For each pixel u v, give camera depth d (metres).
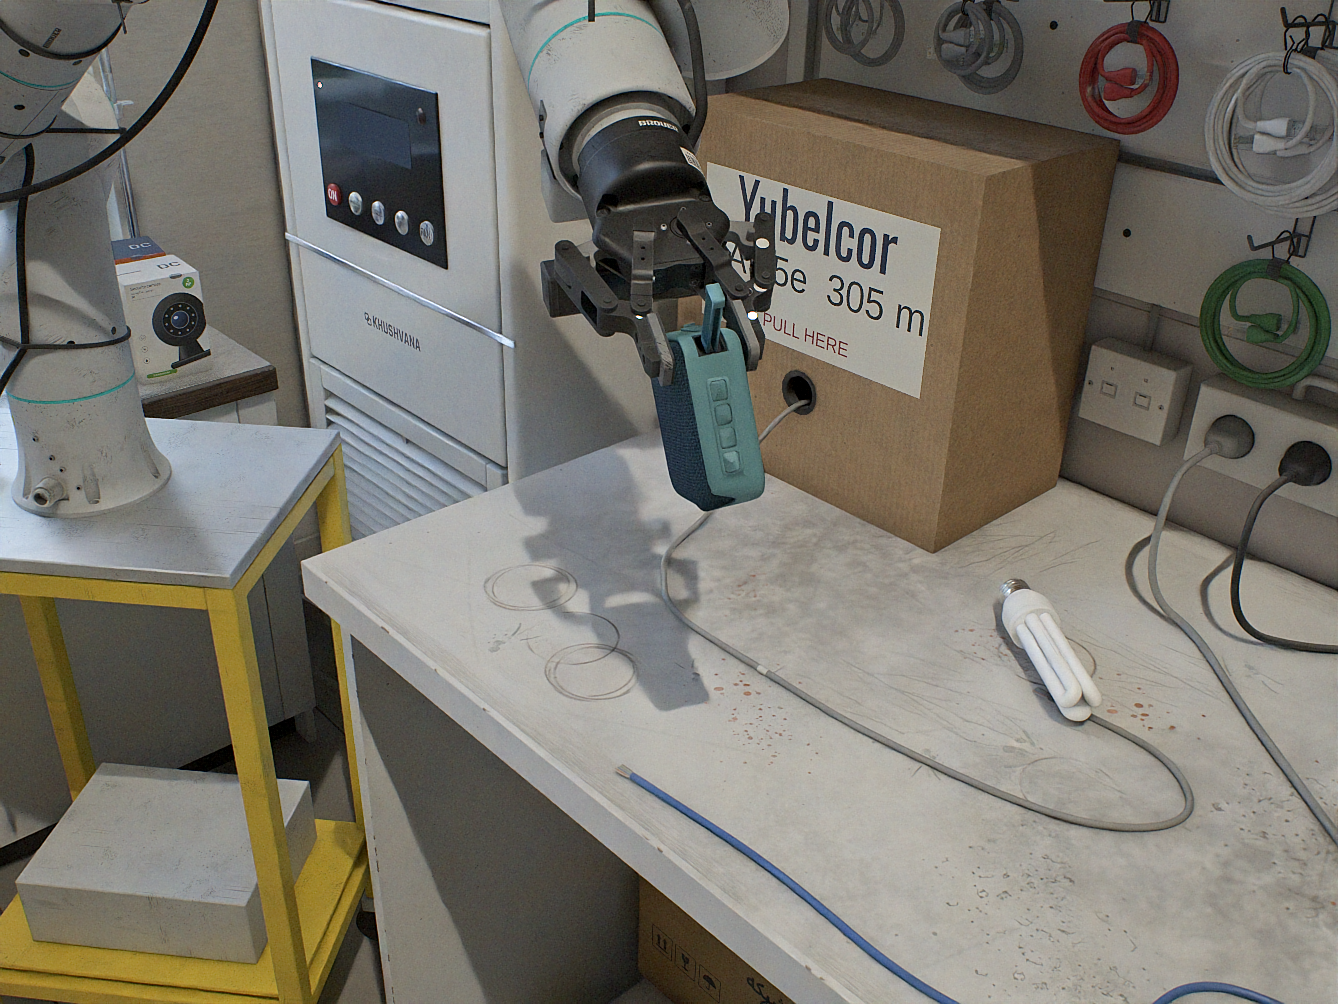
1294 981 0.737
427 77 1.319
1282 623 1.066
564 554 1.137
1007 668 1.002
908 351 1.099
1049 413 1.205
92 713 1.918
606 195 0.768
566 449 1.461
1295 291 1.004
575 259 0.738
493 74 1.236
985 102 1.203
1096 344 1.183
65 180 1.060
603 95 0.773
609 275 0.835
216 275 2.349
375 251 1.510
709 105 1.190
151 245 1.904
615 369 1.467
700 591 1.089
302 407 2.579
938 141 1.085
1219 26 1.023
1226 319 1.096
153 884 1.526
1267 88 1.011
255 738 1.308
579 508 1.210
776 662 1.000
